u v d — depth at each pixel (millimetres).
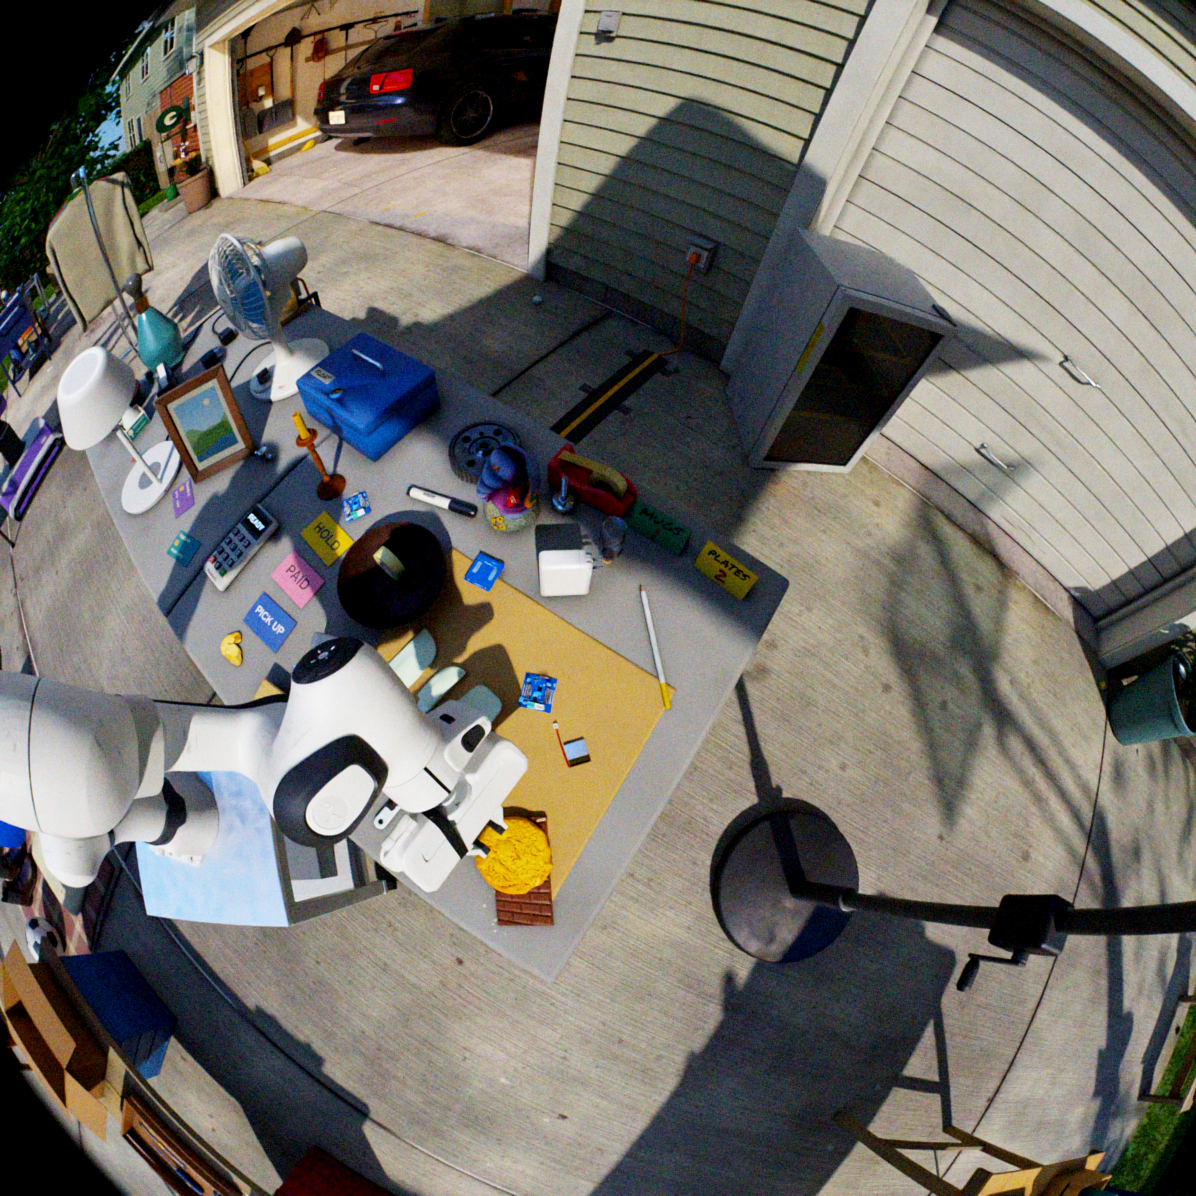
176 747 267
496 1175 757
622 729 703
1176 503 1460
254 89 1541
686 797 1402
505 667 697
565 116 1356
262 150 2396
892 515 2052
